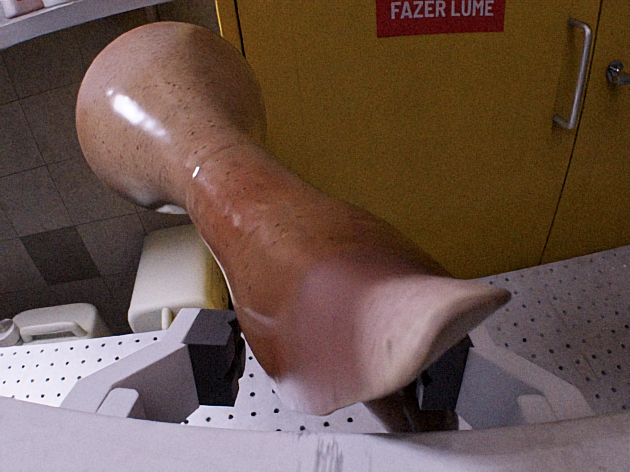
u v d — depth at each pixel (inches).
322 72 16.53
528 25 16.24
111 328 49.70
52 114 32.49
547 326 18.67
